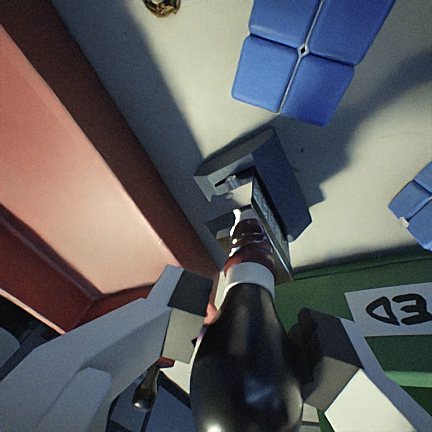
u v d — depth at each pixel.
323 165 0.132
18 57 0.083
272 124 0.123
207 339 0.058
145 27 0.108
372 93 0.109
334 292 0.156
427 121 0.112
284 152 0.127
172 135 0.136
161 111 0.129
